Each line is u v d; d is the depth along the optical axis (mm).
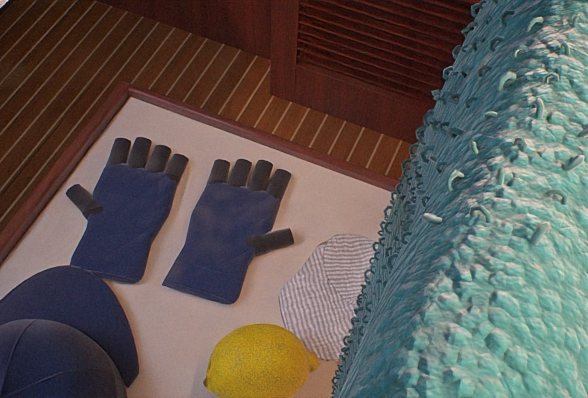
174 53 2216
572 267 70
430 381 61
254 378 651
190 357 728
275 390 658
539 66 86
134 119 896
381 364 65
